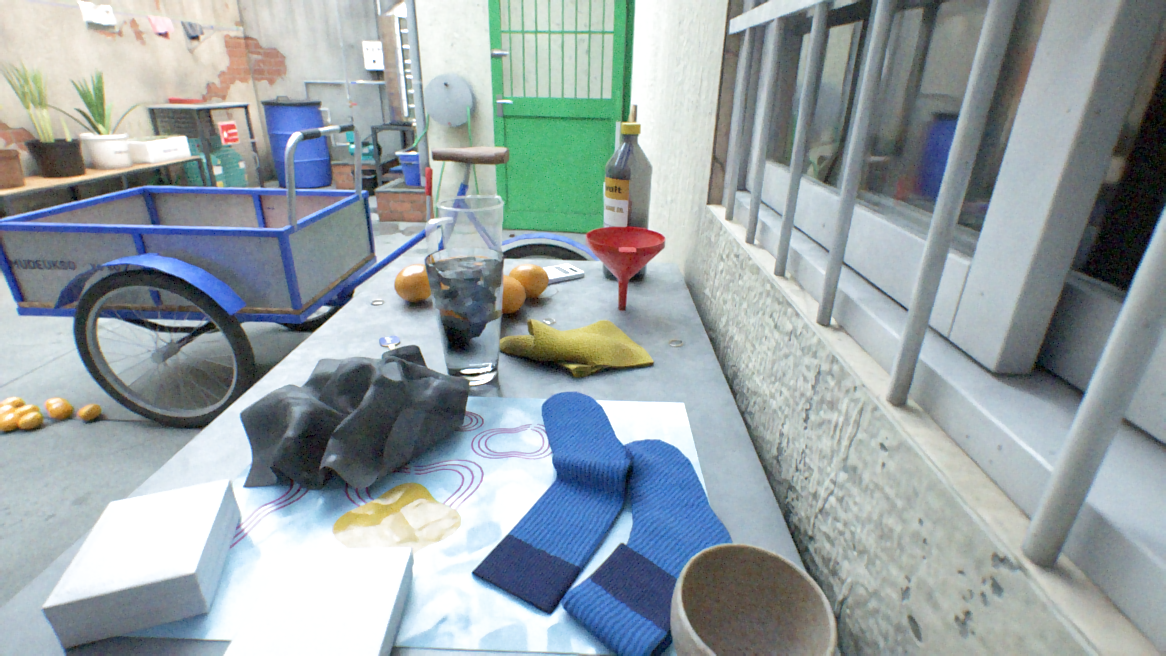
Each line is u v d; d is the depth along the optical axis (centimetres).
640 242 87.0
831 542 40.4
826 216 54.7
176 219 248.9
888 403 34.5
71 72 413.0
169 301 189.7
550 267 102.5
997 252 31.3
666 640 35.0
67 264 185.4
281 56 618.2
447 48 426.0
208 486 42.5
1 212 367.0
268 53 617.4
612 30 418.0
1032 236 28.8
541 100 422.2
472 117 445.2
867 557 35.1
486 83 435.0
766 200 74.3
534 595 37.9
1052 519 22.1
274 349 255.7
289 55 617.6
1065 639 20.5
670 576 39.3
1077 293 30.1
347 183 617.3
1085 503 22.4
